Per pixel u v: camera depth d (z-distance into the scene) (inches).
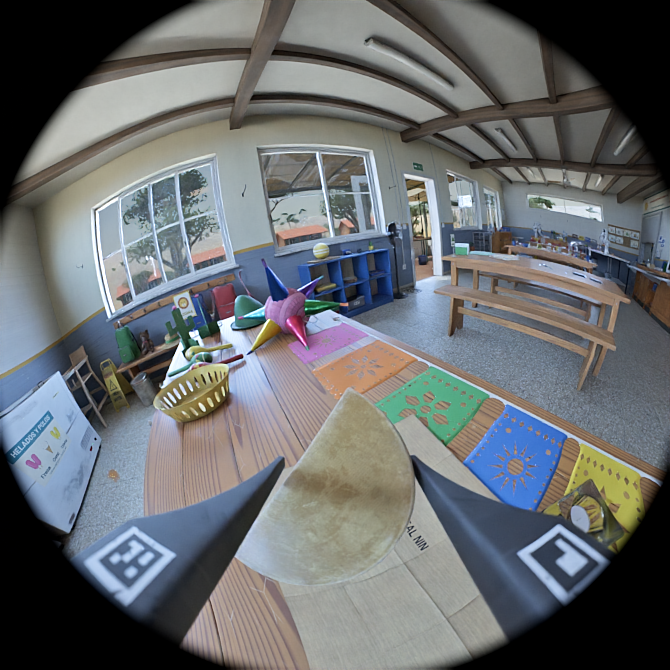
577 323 33.59
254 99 45.96
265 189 84.68
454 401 13.99
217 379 22.00
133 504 20.16
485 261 62.33
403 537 6.29
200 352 24.44
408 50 21.28
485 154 120.58
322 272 108.17
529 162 94.22
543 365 47.39
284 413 16.49
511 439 9.41
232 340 32.20
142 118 22.15
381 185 111.29
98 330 53.20
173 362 27.99
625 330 33.95
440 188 138.36
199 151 57.84
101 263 49.96
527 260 59.73
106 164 28.65
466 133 89.00
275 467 3.69
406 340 80.07
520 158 100.10
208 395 16.00
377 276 112.51
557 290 56.78
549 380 41.20
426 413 13.67
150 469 9.82
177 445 12.85
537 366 48.17
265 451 12.69
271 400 17.76
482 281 136.79
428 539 5.80
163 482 9.07
